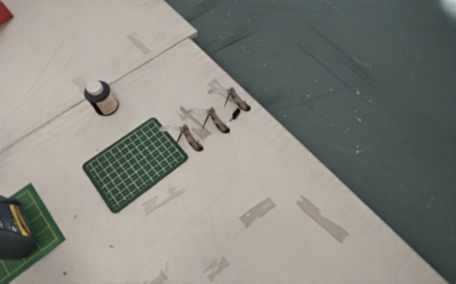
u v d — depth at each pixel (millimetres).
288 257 905
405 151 1843
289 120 1939
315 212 964
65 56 1248
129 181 1007
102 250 915
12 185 1005
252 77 2090
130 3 1385
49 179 1014
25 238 873
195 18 2341
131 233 937
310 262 899
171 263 899
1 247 776
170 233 936
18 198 983
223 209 969
